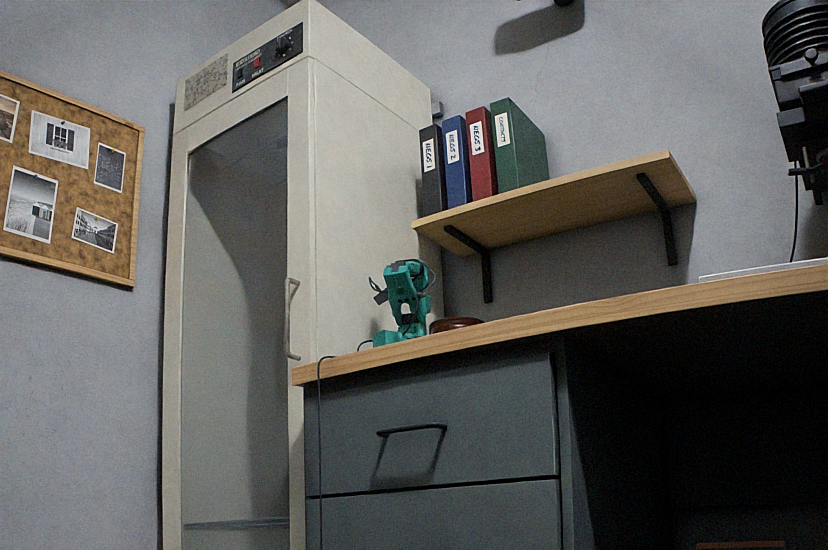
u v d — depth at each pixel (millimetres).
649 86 1530
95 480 1751
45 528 1642
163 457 1821
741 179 1411
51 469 1655
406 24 1996
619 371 1294
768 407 1386
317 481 1383
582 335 1078
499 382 1137
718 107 1426
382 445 1286
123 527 1814
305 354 1509
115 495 1796
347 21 2151
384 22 2051
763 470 1398
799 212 1334
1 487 1554
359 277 1631
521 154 1569
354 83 1638
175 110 1833
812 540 1356
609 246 1632
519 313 1796
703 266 1487
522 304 1790
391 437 1273
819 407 1315
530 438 1104
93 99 1704
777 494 1379
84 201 1694
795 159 1106
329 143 1557
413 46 1982
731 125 1412
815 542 1352
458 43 1879
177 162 1815
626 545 1284
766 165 1370
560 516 1090
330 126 1561
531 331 1082
